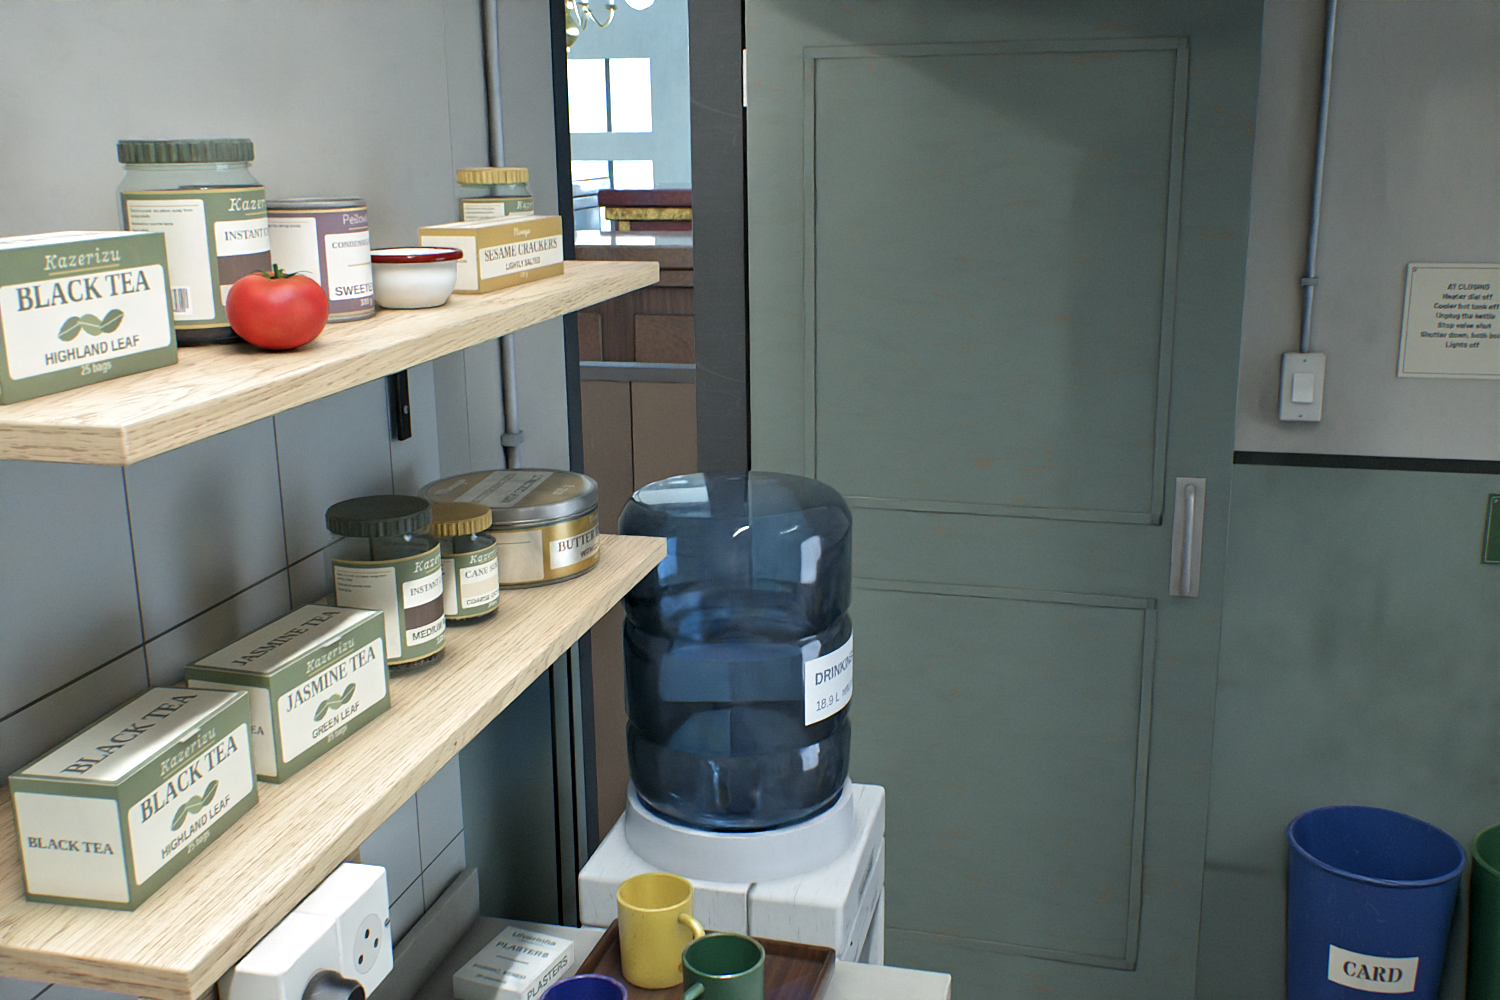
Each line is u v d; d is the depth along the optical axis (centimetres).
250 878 83.5
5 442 69.4
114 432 67.8
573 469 197.2
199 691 91.2
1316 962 264.7
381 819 93.8
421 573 112.9
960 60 256.3
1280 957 293.3
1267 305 264.3
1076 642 275.5
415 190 150.0
